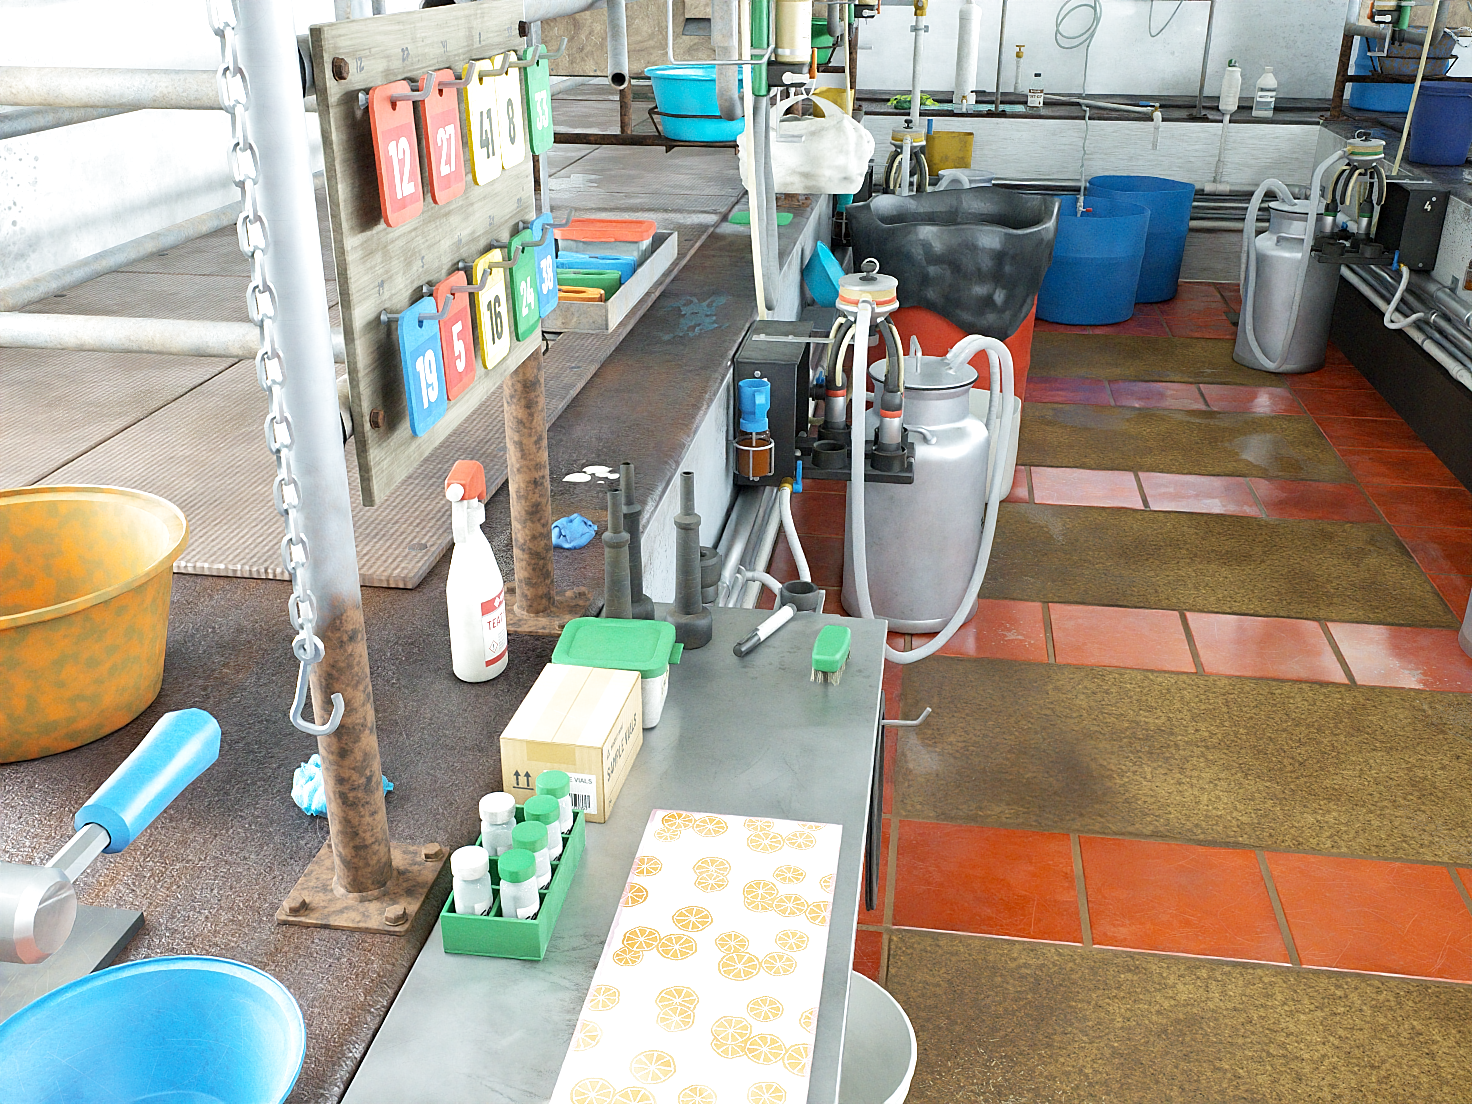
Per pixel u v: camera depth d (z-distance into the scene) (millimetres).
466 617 1528
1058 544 3814
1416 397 4692
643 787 1394
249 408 2403
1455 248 4610
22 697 1364
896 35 7284
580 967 1152
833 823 1340
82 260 2093
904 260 4256
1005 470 4042
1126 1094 2006
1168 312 6163
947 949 2291
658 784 1400
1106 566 3683
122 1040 1003
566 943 1179
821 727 1502
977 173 6043
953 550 3249
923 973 2237
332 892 1214
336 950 1154
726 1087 1031
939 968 2248
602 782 1318
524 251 1364
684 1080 1037
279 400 994
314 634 1104
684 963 1155
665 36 4185
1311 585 3581
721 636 1695
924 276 4240
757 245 2999
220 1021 1010
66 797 1356
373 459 1102
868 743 1472
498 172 1261
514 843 1175
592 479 2150
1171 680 3121
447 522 1944
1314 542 3836
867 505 3245
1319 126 6386
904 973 2237
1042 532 3890
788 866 1276
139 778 521
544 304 1458
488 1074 1043
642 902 1227
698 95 3889
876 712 1532
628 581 1586
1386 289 5168
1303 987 2212
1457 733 2920
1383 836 2584
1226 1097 2002
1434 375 4537
